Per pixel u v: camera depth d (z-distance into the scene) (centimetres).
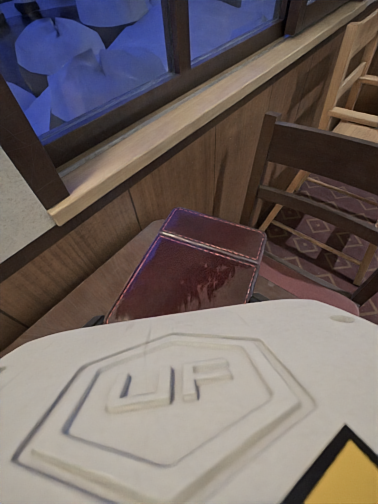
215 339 5.5
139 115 53.8
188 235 16.4
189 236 16.4
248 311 7.2
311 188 168.0
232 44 67.8
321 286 76.4
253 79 64.5
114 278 49.5
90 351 5.8
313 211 70.5
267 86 74.2
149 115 55.6
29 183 34.6
